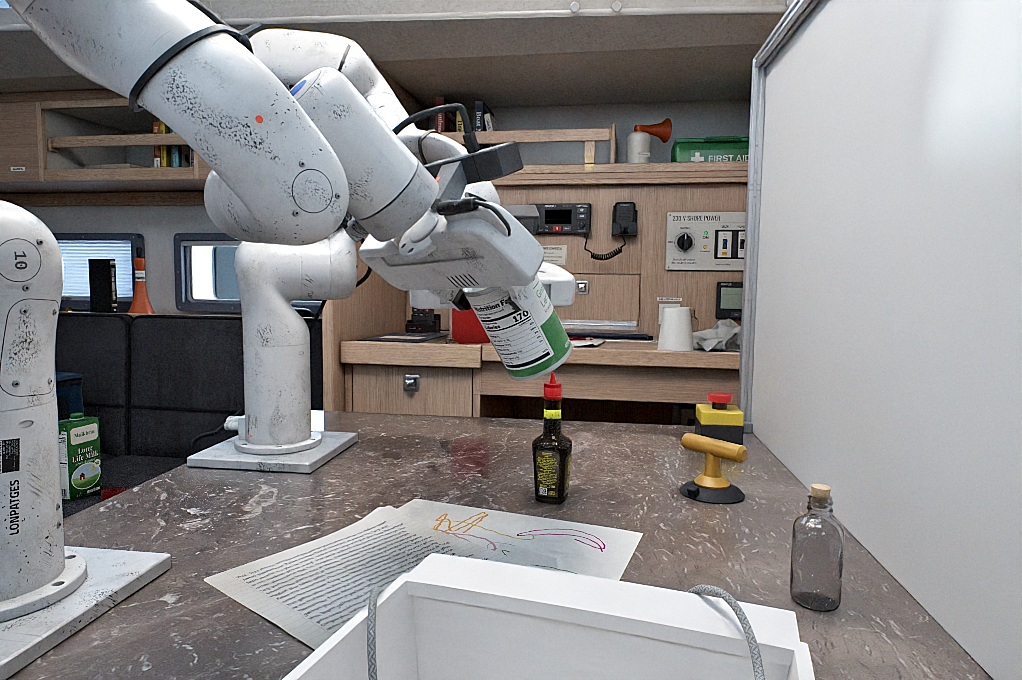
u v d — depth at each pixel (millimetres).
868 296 688
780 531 725
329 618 530
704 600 331
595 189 1949
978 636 478
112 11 403
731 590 587
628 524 740
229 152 417
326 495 826
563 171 1931
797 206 945
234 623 522
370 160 527
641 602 327
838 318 773
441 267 616
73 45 409
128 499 803
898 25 633
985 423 476
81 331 2127
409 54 1717
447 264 605
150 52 403
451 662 347
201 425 2063
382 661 323
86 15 399
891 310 633
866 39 710
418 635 354
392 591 338
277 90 433
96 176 2062
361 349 1590
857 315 716
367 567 620
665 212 1920
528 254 561
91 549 623
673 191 1912
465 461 983
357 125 516
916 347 582
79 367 2128
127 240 2347
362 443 1081
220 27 425
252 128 420
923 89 580
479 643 342
